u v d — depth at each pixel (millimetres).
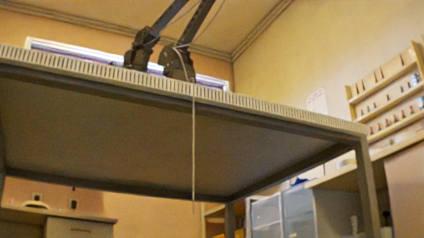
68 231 2292
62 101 1250
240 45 4046
